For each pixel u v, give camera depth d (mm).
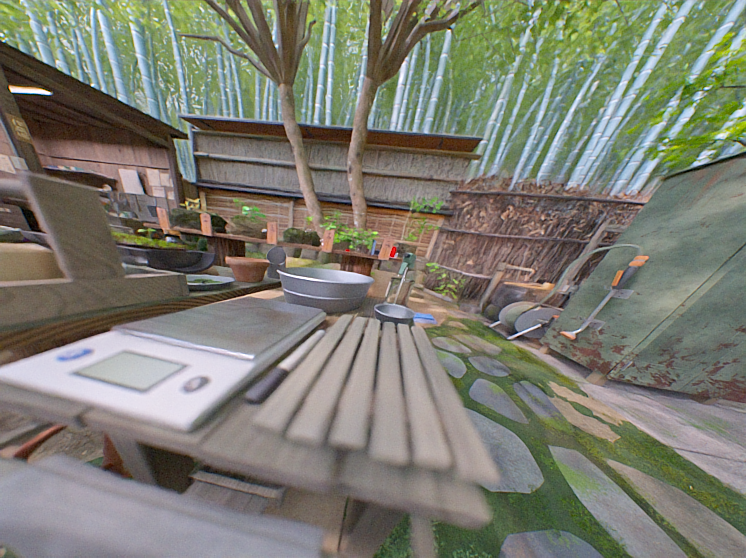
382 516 163
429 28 1587
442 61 2792
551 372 889
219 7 1544
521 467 419
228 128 2477
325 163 2496
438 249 2578
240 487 243
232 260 369
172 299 243
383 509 158
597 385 844
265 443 108
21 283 141
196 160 2674
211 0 1519
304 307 299
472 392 659
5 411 386
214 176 2769
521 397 670
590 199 1595
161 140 2265
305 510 251
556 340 1041
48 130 2564
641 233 810
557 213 1764
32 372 120
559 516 340
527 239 1928
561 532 318
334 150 2409
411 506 95
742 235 571
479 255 2198
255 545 83
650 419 651
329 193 2556
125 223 1674
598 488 398
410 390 138
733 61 1193
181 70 3578
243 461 99
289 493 267
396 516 159
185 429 104
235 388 134
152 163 2531
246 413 125
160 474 214
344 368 153
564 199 1691
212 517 91
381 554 267
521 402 643
